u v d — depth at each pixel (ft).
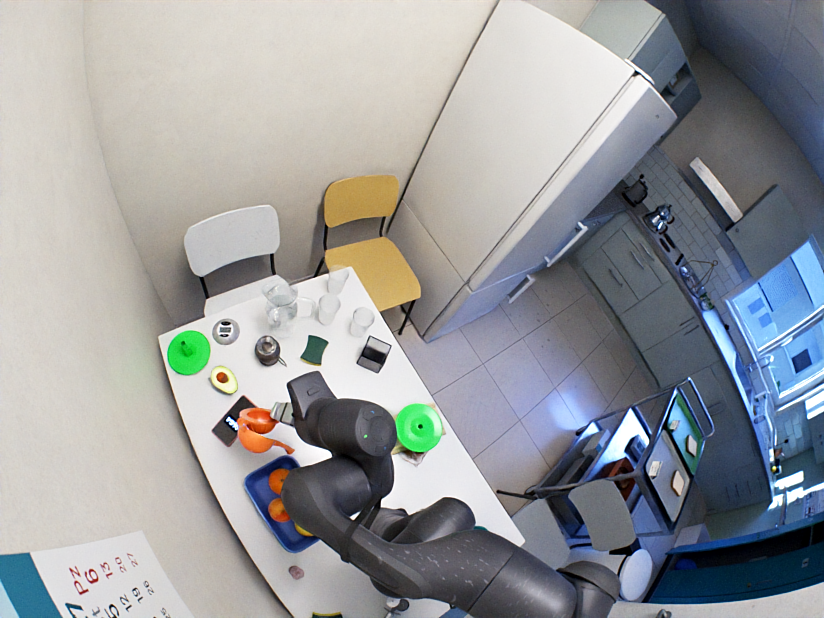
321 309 3.608
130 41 1.192
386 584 1.020
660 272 7.474
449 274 5.302
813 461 4.113
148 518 1.059
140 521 0.963
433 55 3.188
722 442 6.730
